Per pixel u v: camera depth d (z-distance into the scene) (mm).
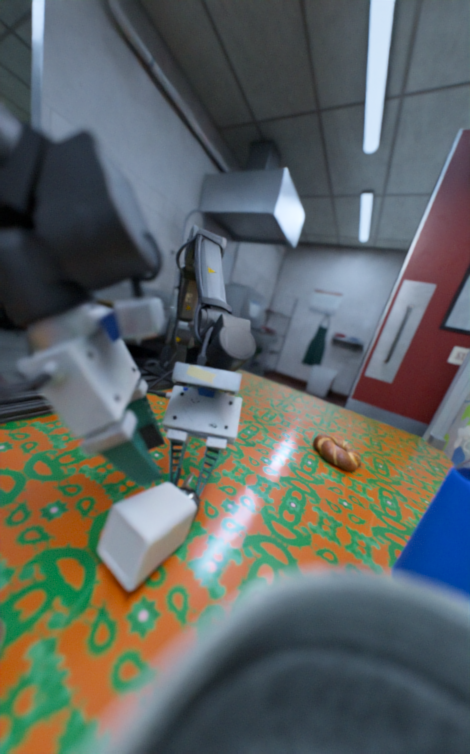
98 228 132
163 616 189
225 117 2196
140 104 1698
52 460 315
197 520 282
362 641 86
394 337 1145
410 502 432
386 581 80
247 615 64
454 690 82
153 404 556
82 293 167
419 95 1607
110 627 175
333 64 1557
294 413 750
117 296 1993
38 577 192
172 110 1908
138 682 153
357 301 4310
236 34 1532
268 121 2113
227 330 311
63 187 133
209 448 309
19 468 289
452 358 1055
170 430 310
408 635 83
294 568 255
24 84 2428
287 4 1329
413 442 770
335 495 396
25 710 134
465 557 209
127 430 170
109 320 178
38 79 1274
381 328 1167
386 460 582
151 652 168
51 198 134
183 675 51
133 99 1650
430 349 1088
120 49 1497
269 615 69
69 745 127
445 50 1349
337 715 92
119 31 1463
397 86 1588
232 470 391
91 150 128
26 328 3784
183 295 638
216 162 2487
